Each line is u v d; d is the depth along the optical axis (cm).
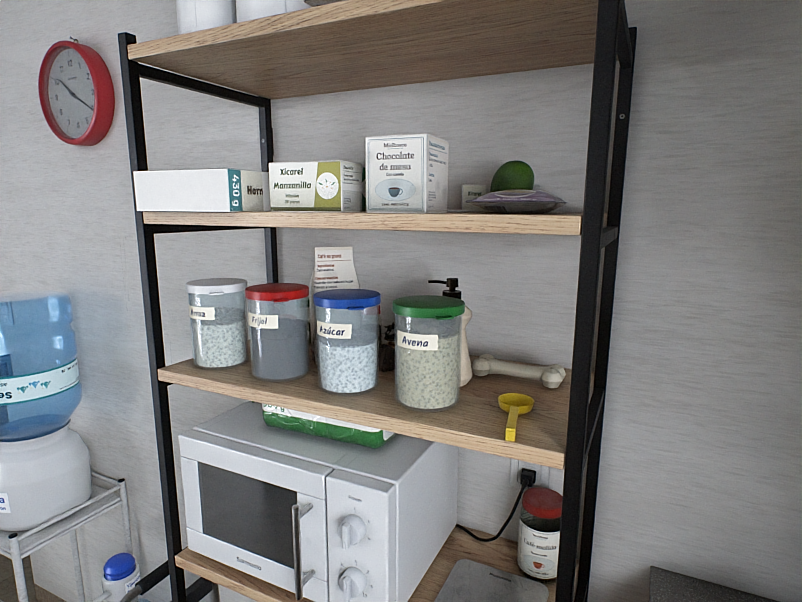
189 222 81.1
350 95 102.7
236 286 89.4
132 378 150.3
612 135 82.9
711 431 83.9
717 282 79.9
